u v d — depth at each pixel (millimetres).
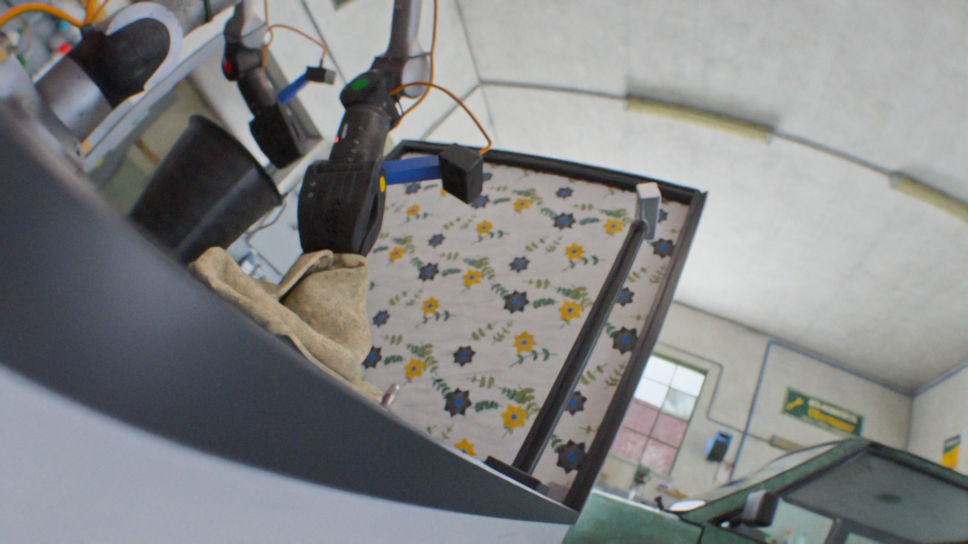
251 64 588
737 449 4281
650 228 532
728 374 4725
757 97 2452
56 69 132
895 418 3973
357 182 382
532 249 1107
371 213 418
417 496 135
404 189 1363
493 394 922
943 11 1176
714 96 2637
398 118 494
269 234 2273
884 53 1634
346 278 370
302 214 365
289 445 76
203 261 259
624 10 2358
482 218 1205
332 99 2298
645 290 977
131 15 148
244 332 60
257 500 82
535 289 1040
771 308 4395
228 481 73
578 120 3500
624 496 4284
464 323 1031
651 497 4223
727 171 3177
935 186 2083
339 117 2414
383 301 1123
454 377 962
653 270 1000
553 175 1243
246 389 63
